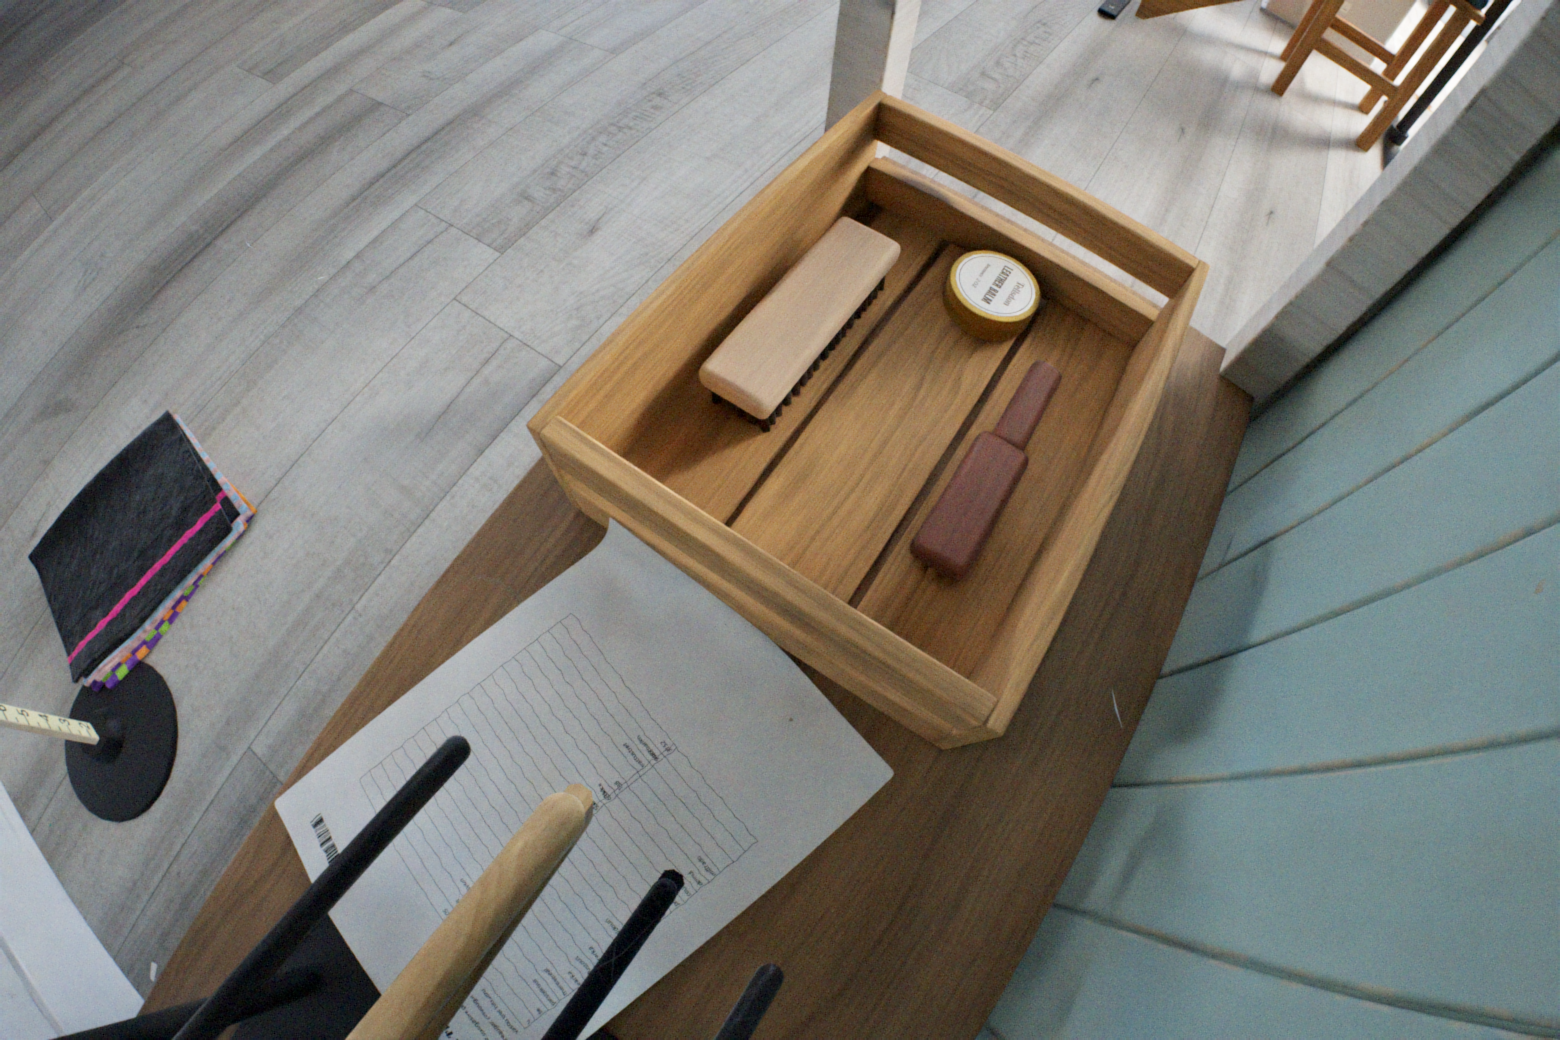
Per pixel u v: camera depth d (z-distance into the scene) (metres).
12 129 0.846
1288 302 0.408
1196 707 0.369
